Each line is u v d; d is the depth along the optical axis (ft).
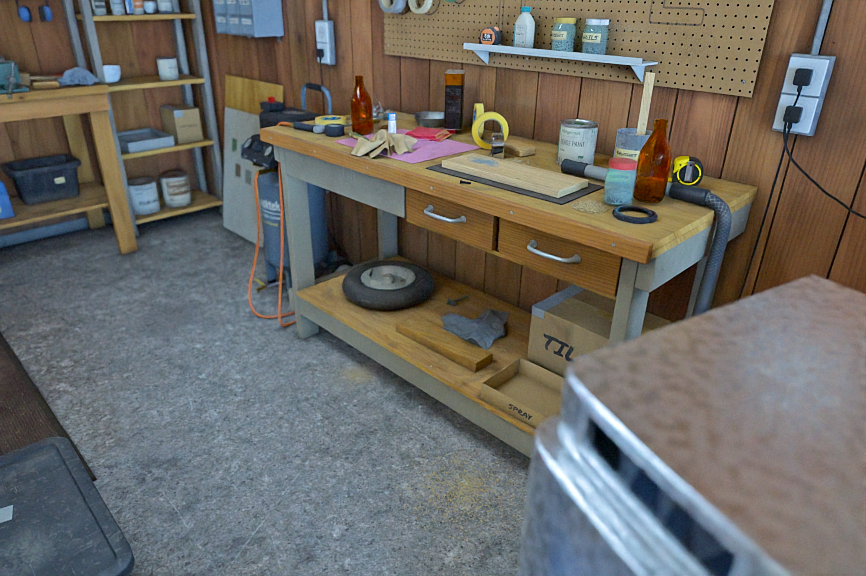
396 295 7.544
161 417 6.885
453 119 6.931
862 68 4.476
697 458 1.815
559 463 2.218
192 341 8.387
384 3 7.496
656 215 4.424
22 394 7.200
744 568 1.547
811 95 4.664
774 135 5.057
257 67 10.642
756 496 1.677
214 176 12.870
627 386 2.148
